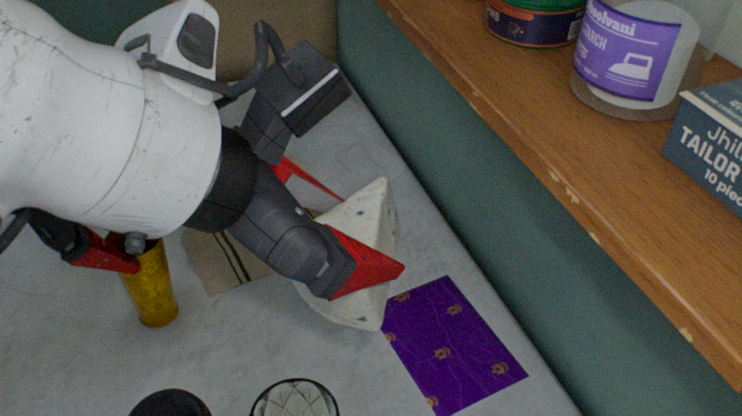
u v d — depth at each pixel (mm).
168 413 637
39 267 958
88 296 917
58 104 258
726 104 351
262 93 359
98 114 273
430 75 993
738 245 333
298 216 361
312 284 369
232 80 1391
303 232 351
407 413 784
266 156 368
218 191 339
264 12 1319
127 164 284
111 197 289
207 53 337
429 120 1040
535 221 800
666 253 328
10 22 246
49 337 863
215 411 783
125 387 807
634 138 404
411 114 1108
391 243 521
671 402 639
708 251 330
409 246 999
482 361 841
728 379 290
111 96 278
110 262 727
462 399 799
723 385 567
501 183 860
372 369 830
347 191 1097
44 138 257
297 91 349
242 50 1355
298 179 462
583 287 735
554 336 826
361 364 835
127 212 301
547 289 814
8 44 242
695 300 305
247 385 810
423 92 1035
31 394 799
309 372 826
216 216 349
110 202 291
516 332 877
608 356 722
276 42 328
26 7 260
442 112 984
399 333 873
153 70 307
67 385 809
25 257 973
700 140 361
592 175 375
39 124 253
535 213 796
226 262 963
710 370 577
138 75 292
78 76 267
